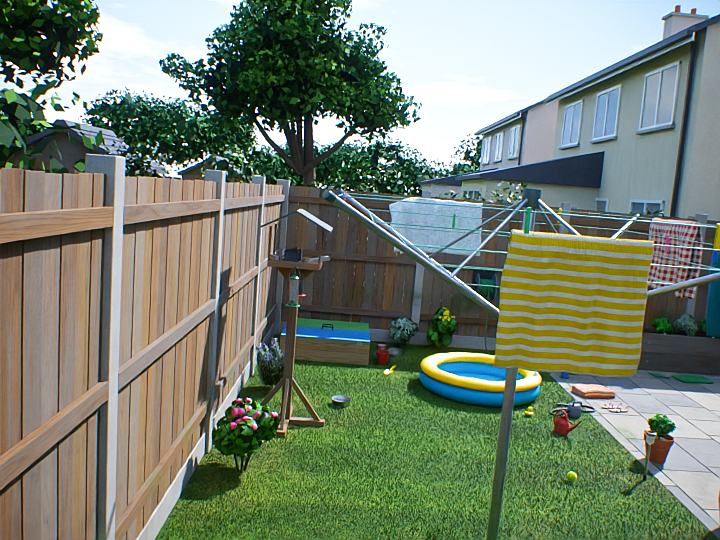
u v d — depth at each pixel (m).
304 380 6.103
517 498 3.993
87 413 2.178
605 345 1.930
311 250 7.790
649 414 5.860
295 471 4.137
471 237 3.264
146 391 2.937
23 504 1.822
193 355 3.804
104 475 2.407
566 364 1.953
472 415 5.484
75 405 2.088
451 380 5.773
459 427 5.172
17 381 1.750
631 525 3.732
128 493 2.768
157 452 3.188
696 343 7.463
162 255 3.027
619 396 6.365
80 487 2.242
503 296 1.914
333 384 6.051
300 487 3.878
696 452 4.984
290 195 7.678
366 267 7.815
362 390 5.939
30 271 1.773
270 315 7.161
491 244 7.779
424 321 7.897
